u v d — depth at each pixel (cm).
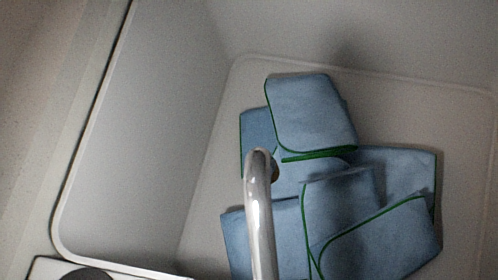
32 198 53.7
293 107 85.5
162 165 76.1
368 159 84.6
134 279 53.0
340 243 74.3
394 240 77.8
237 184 89.5
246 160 43.4
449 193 87.0
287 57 95.4
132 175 68.4
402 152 84.5
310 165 82.2
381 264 78.1
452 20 77.1
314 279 76.8
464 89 92.4
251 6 83.8
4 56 55.2
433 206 82.3
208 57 85.6
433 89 92.8
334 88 89.4
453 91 92.4
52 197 57.8
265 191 41.9
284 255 78.4
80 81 58.1
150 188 73.7
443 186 87.4
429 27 79.6
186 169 84.5
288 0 80.5
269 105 85.9
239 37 92.0
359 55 90.2
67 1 56.9
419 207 77.6
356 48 88.5
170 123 76.4
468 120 90.6
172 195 81.0
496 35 78.2
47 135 54.3
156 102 71.3
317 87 89.2
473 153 88.8
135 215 70.9
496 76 87.4
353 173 73.8
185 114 80.8
